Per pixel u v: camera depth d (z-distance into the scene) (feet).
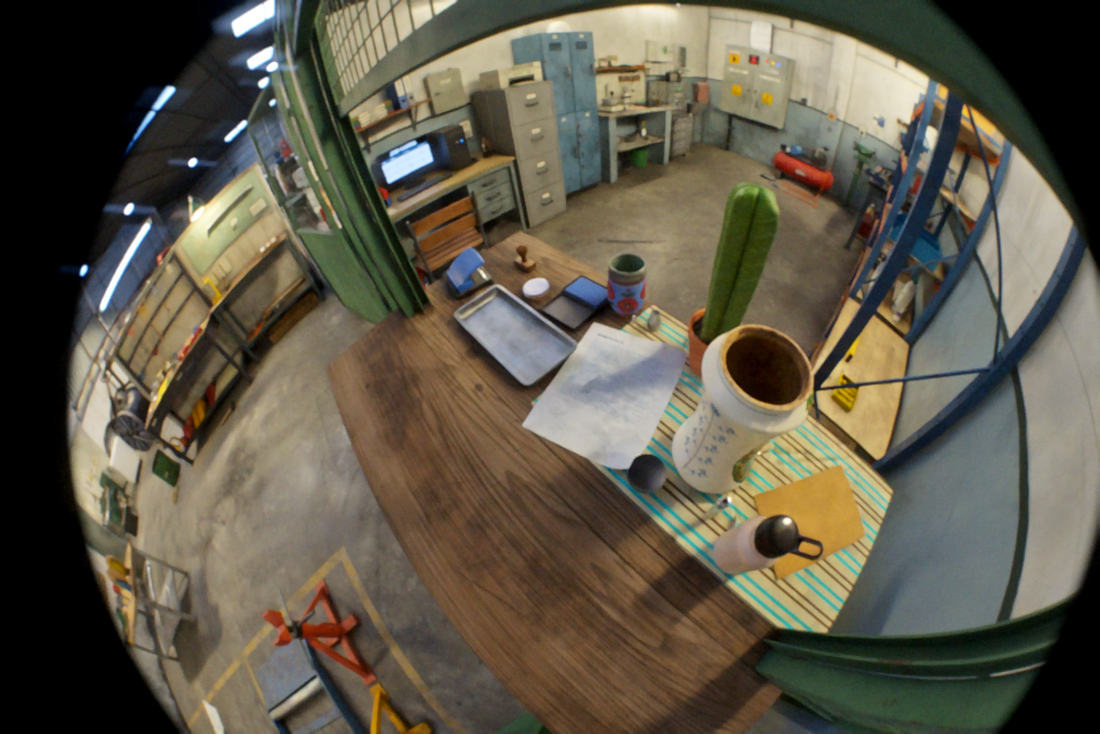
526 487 1.737
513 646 1.297
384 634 3.719
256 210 5.160
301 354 7.198
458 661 3.591
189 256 3.672
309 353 7.163
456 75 5.244
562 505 1.676
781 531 0.993
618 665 1.232
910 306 4.301
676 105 9.785
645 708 1.096
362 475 5.210
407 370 2.227
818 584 1.308
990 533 0.733
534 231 8.898
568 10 0.180
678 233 8.471
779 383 1.239
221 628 2.847
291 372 6.868
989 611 0.419
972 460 1.256
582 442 1.850
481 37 0.270
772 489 1.608
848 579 1.282
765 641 1.191
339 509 4.849
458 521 1.647
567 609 1.396
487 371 2.162
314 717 2.464
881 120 6.151
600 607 1.394
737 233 1.182
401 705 3.061
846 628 1.647
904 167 2.579
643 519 1.612
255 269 5.757
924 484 1.849
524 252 2.572
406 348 2.347
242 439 5.792
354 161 1.374
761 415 0.982
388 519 1.651
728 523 1.555
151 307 2.805
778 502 1.565
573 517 1.640
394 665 3.448
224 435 5.915
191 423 5.421
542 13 0.191
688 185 10.413
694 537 1.536
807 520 1.490
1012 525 0.550
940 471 1.677
